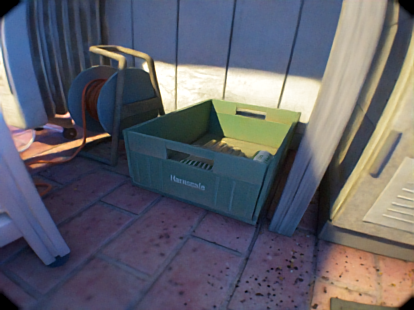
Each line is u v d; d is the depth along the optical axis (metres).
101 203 0.458
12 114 0.586
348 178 0.348
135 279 0.308
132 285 0.299
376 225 0.317
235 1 0.603
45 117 0.642
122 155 0.657
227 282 0.314
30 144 0.650
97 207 0.442
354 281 0.317
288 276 0.327
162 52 0.768
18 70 0.522
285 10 0.562
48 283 0.282
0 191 0.209
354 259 0.358
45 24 0.550
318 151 0.299
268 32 0.610
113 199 0.470
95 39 0.716
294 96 0.677
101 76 0.607
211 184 0.415
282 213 0.379
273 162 0.352
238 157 0.361
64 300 0.264
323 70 0.607
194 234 0.397
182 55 0.746
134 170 0.488
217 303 0.283
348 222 0.334
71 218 0.411
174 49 0.745
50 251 0.295
